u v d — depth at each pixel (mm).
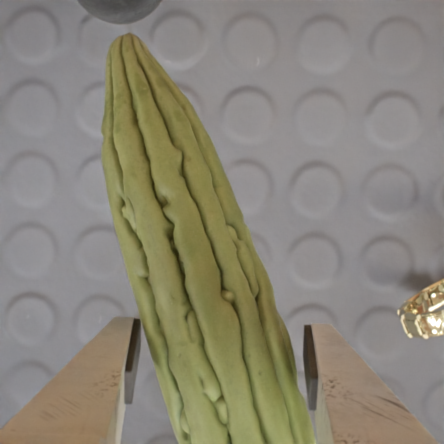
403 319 461
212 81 487
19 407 510
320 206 492
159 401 507
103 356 311
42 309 504
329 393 293
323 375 304
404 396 501
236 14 483
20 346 506
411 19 480
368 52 482
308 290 497
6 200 498
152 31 485
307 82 485
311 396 313
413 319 452
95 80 489
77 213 497
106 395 287
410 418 280
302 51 483
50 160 495
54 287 502
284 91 486
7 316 505
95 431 268
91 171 494
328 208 492
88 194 496
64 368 303
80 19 486
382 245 493
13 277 502
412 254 493
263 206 493
